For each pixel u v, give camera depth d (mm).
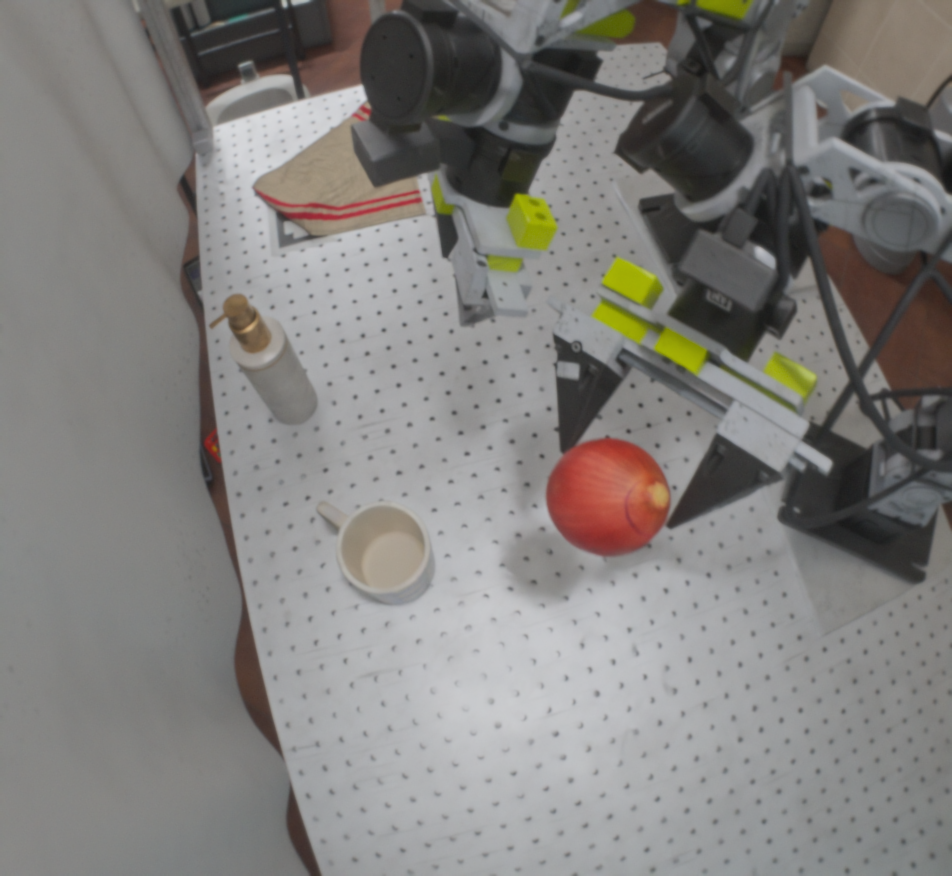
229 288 794
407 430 711
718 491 345
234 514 675
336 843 543
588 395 393
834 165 264
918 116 256
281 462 698
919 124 254
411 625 630
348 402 725
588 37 322
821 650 607
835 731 571
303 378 662
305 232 821
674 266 767
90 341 464
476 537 664
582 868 530
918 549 622
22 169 359
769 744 571
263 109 1914
